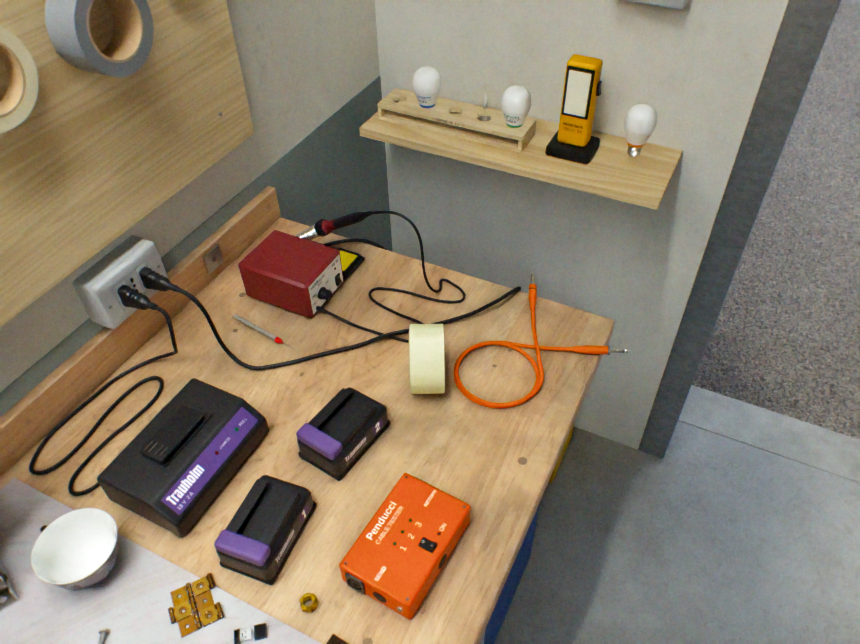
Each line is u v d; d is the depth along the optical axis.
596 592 1.746
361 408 0.965
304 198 1.476
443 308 1.190
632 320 1.739
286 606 0.828
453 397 1.051
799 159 3.154
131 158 0.980
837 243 2.719
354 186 1.658
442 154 1.421
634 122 1.304
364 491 0.937
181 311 1.196
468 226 1.784
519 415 1.024
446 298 1.208
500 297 1.176
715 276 1.548
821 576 1.765
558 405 1.036
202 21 1.022
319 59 1.374
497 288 1.224
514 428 1.008
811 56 1.184
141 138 0.986
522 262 1.780
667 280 1.614
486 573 0.852
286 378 1.083
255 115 1.249
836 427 2.094
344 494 0.935
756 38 1.204
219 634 0.803
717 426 2.101
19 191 0.840
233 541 0.821
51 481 0.957
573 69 1.260
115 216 0.986
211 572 0.859
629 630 1.678
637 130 1.310
